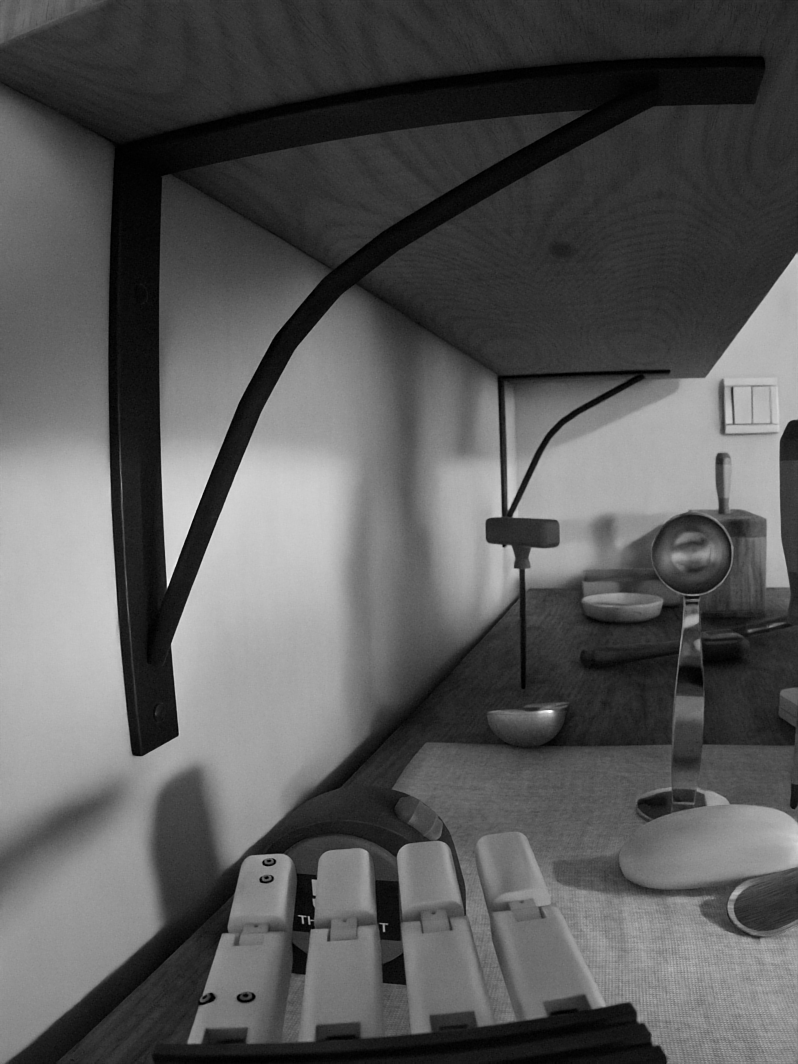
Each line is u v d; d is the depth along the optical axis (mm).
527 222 397
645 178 327
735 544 904
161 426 312
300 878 252
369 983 137
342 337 510
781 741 481
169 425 318
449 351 803
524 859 182
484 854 188
